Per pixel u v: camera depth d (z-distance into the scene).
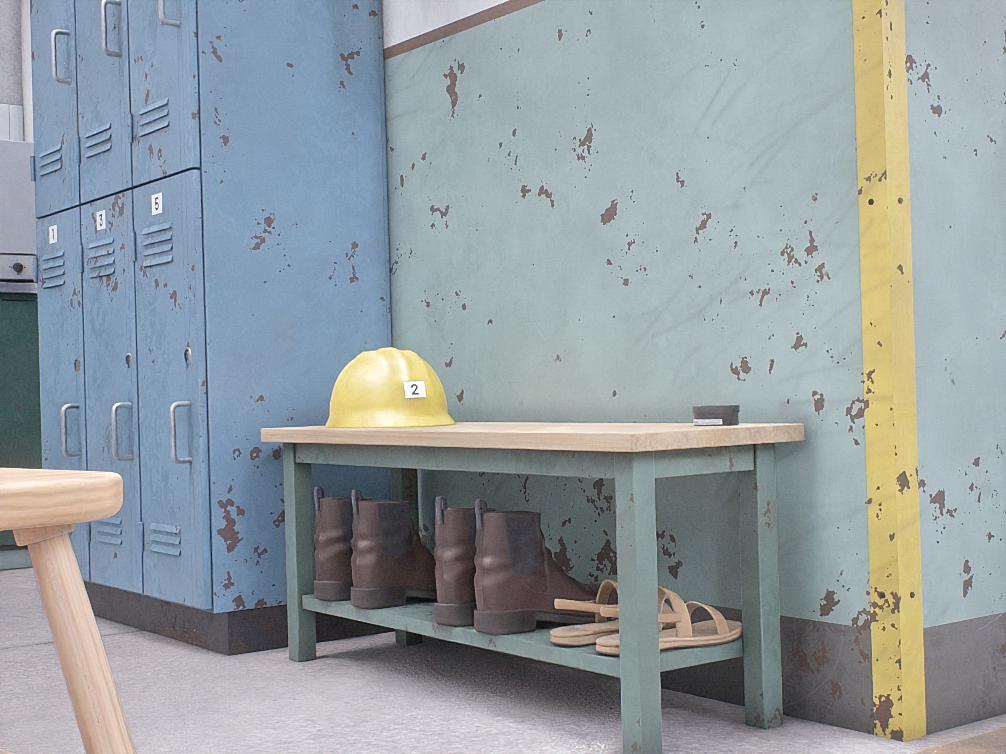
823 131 2.079
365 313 2.979
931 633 2.029
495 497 2.737
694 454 2.009
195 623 2.901
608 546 2.476
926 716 2.018
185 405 2.781
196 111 2.766
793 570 2.141
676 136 2.323
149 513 2.957
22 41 4.835
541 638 2.165
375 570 2.505
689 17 2.294
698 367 2.293
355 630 2.952
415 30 2.926
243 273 2.814
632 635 1.941
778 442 2.160
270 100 2.858
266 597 2.828
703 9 2.269
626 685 1.953
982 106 2.129
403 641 2.843
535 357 2.630
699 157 2.282
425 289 2.915
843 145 2.050
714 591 2.274
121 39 3.027
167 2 2.838
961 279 2.089
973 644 2.087
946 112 2.076
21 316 4.316
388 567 2.515
